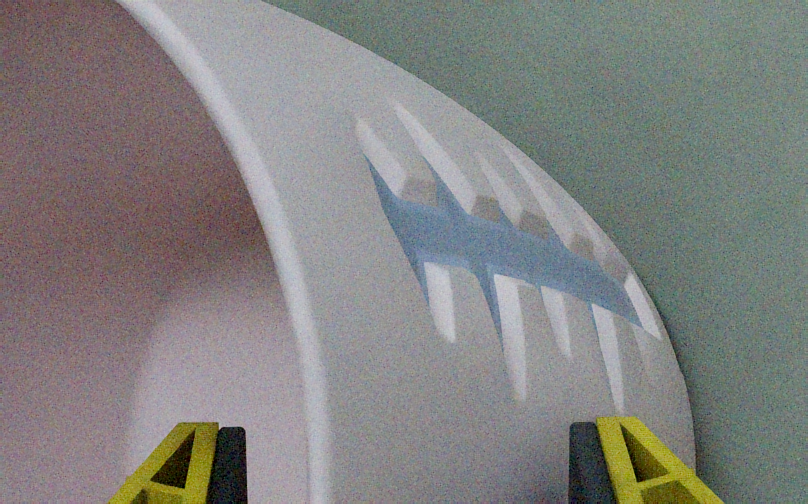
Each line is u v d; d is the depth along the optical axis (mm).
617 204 218
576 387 173
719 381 211
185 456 162
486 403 158
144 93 212
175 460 160
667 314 214
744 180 211
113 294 234
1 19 192
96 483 237
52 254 226
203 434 163
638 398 187
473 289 162
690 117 214
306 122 153
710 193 213
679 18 216
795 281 207
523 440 163
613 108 219
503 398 161
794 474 206
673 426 199
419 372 151
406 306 152
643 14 218
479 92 228
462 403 155
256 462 232
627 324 191
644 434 162
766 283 209
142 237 231
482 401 158
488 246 170
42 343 231
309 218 145
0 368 228
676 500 155
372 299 148
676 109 215
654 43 217
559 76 223
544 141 223
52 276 228
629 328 191
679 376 209
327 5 239
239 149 144
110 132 217
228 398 234
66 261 228
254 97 149
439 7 231
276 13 173
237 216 234
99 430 237
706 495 152
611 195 219
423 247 160
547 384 168
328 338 141
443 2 231
